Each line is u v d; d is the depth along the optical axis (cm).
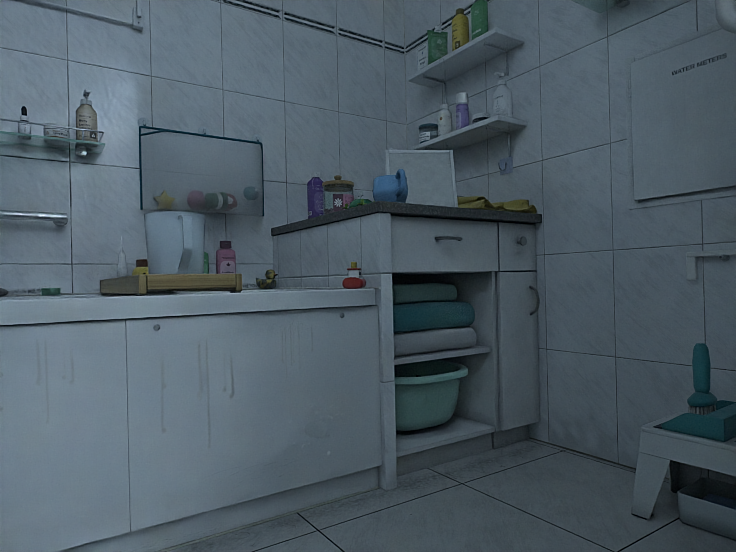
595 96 161.4
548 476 149.0
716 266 133.8
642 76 147.4
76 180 166.1
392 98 237.4
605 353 160.1
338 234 160.0
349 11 225.0
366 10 230.1
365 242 147.3
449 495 137.4
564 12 170.1
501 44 184.5
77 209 166.2
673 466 135.0
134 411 107.0
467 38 197.4
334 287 161.7
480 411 175.9
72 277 165.2
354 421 136.8
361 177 227.2
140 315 106.8
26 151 158.8
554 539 113.1
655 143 144.6
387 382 141.8
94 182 169.0
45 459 98.2
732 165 129.0
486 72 199.3
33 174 159.7
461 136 194.5
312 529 120.3
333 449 133.2
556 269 174.5
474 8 190.4
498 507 129.5
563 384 173.0
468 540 113.5
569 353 170.8
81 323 101.9
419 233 151.3
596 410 163.0
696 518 116.3
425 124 212.7
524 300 176.7
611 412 158.8
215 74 191.8
